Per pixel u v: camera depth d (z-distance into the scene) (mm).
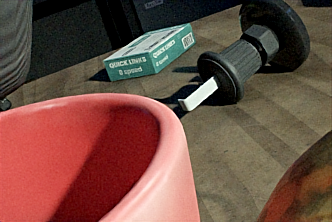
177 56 569
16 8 63
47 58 3174
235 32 592
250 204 264
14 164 156
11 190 158
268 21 401
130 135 131
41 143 153
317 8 578
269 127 339
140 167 131
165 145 97
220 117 381
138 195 82
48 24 3130
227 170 305
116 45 3231
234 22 638
